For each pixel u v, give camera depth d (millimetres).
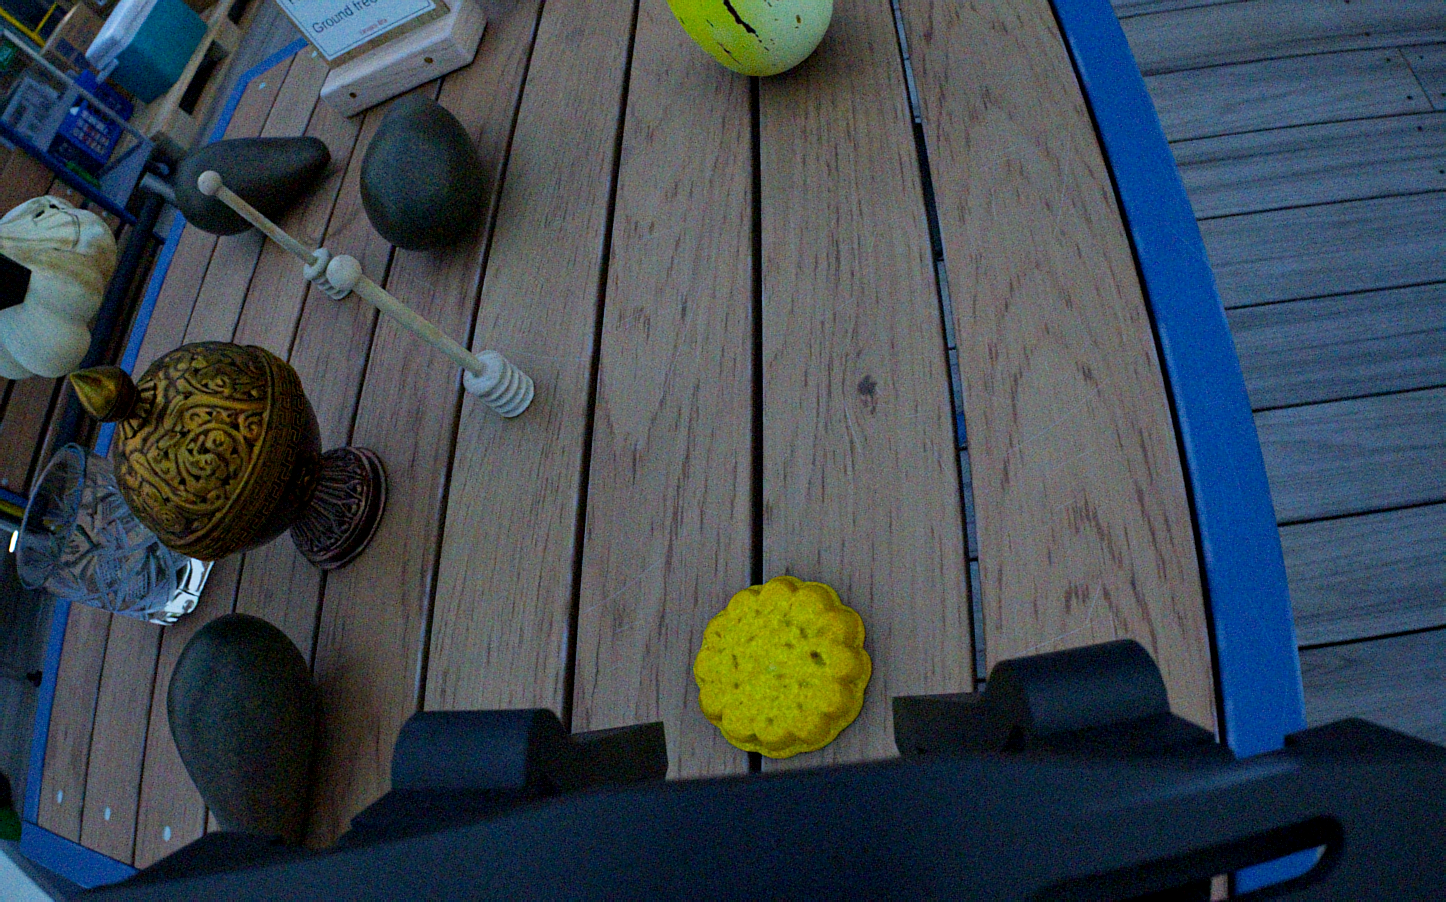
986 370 274
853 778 61
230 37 2784
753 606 264
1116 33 301
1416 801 57
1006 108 310
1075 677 100
